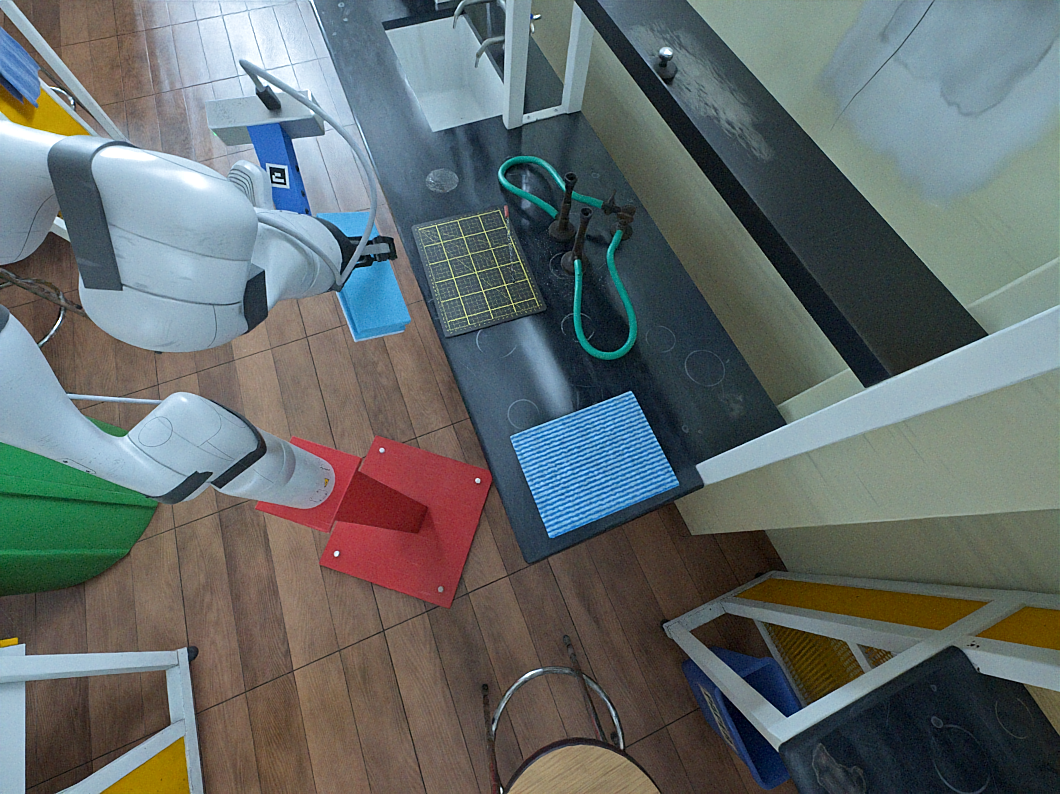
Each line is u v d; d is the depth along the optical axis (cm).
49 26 236.2
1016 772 58.5
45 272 178.0
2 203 18.3
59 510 112.4
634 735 125.5
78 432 34.4
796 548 127.4
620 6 63.2
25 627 131.2
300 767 120.6
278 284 29.2
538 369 78.8
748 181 51.0
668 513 149.1
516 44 84.9
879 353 42.9
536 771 69.1
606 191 95.3
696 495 125.4
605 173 97.3
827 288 45.6
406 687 128.3
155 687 126.5
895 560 96.0
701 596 139.7
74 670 94.6
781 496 89.2
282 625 133.3
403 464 151.5
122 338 21.1
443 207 92.3
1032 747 59.6
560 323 82.5
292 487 58.8
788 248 43.6
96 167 17.8
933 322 44.4
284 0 250.7
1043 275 41.0
